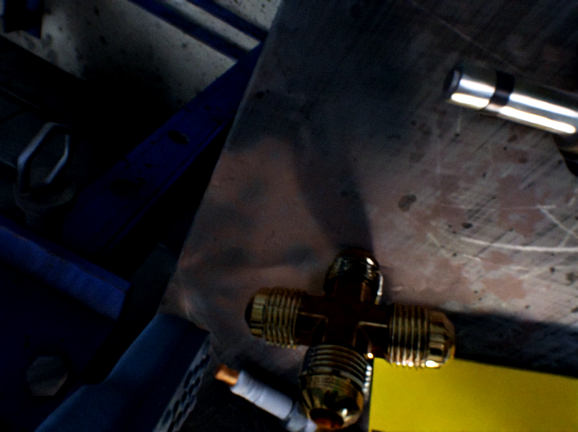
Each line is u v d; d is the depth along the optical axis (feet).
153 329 0.227
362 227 0.387
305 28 0.300
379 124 0.326
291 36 0.305
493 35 0.271
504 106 0.233
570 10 0.253
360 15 0.285
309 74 0.318
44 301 0.903
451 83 0.234
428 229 0.369
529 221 0.339
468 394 0.447
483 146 0.314
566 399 0.421
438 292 0.407
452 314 0.418
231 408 0.654
